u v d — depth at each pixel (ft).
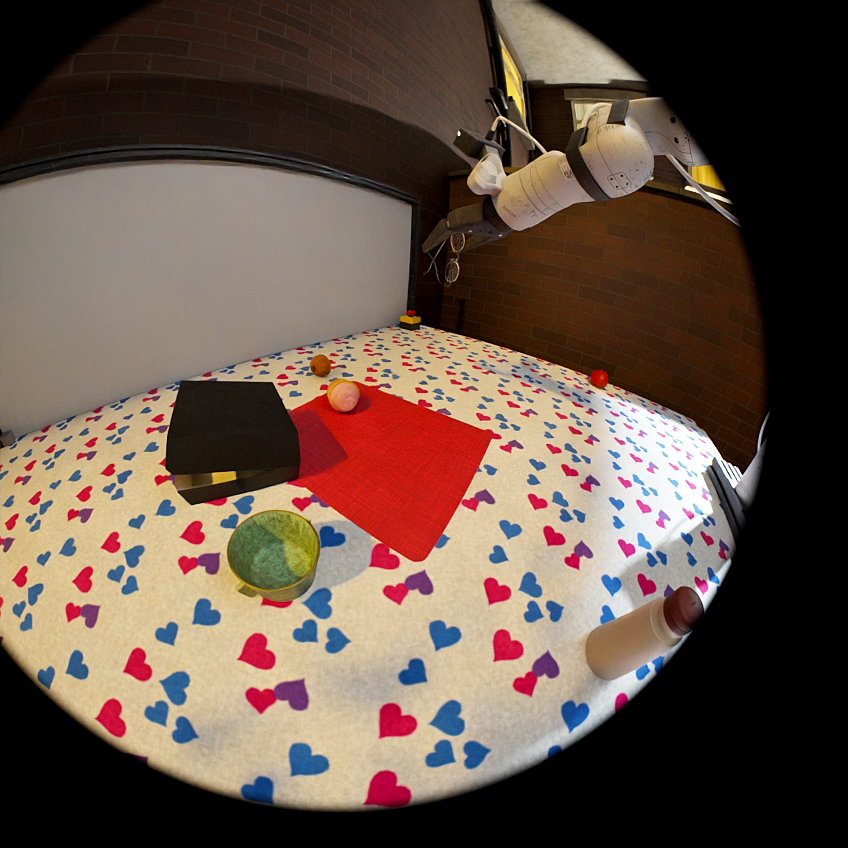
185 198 1.510
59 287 1.110
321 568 0.733
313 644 0.501
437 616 0.560
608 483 0.896
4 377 0.929
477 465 1.158
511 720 0.223
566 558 0.630
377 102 2.537
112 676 0.265
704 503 0.505
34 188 0.694
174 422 0.851
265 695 0.352
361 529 0.880
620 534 0.627
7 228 0.661
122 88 0.860
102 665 0.279
